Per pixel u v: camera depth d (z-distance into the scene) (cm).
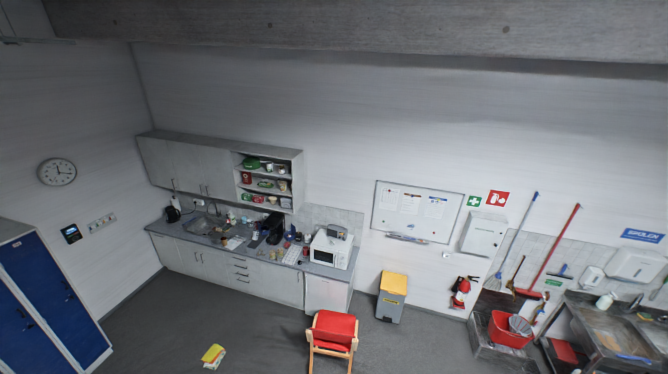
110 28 215.0
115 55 285.0
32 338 216.1
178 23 195.9
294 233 342.0
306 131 282.6
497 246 262.1
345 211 314.5
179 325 318.8
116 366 275.0
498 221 251.0
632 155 208.5
